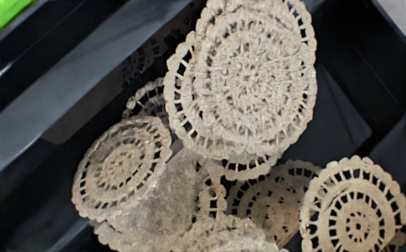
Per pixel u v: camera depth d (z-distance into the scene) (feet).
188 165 1.724
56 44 1.657
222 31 1.568
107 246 2.015
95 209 1.506
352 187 1.549
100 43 1.660
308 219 1.522
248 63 1.595
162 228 1.668
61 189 1.712
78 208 1.551
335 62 2.226
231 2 1.573
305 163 2.095
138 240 1.661
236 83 1.576
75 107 1.451
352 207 1.536
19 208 1.693
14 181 1.500
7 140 1.574
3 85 1.619
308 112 1.673
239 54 1.572
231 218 1.513
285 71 1.628
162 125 1.630
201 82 1.538
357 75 2.213
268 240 1.999
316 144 2.133
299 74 1.652
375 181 1.726
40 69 1.634
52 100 1.609
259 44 1.591
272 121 1.644
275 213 2.041
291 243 1.505
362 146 2.134
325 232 1.516
